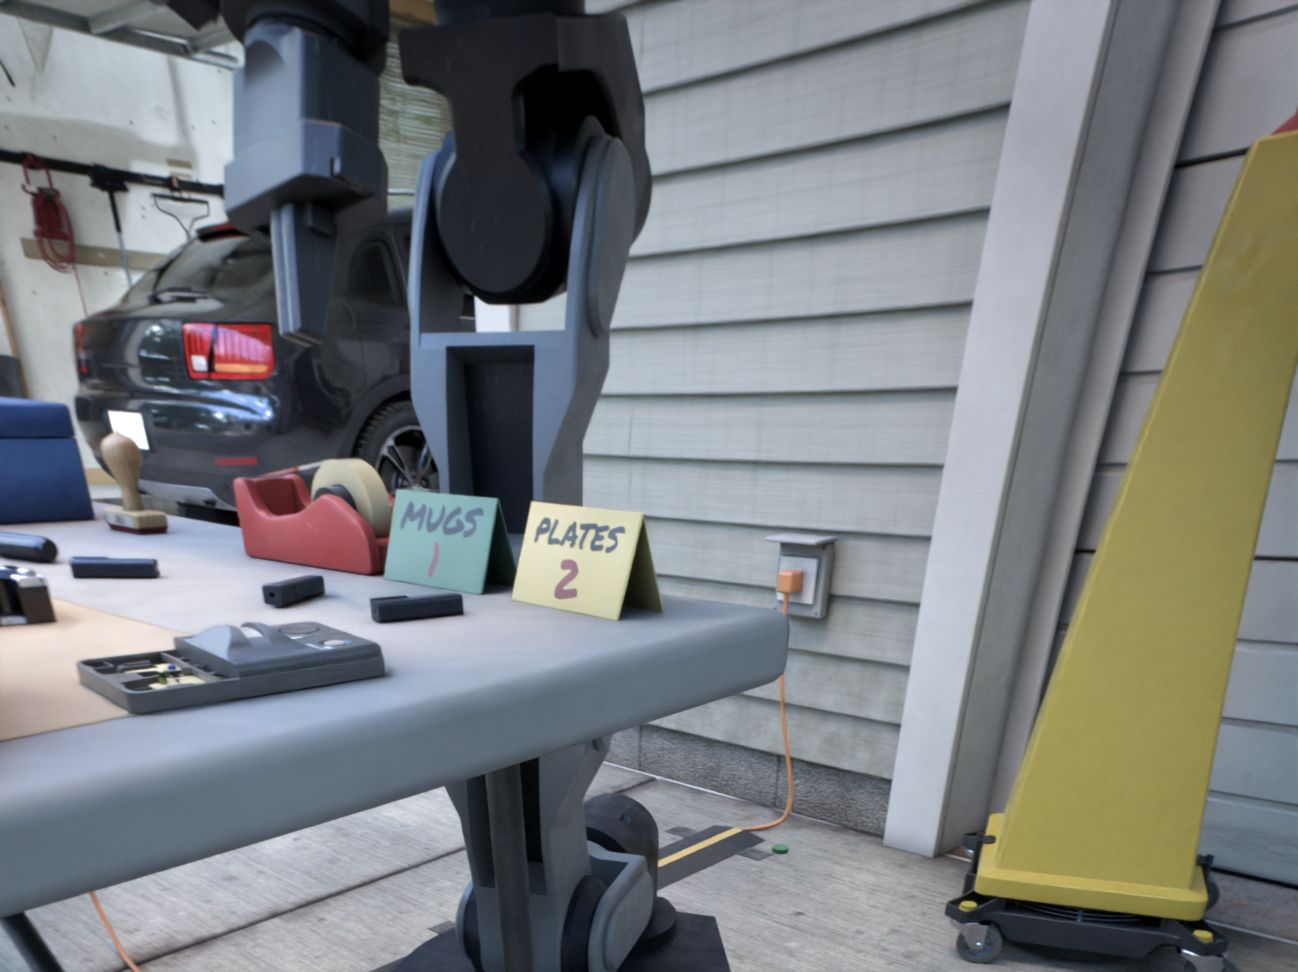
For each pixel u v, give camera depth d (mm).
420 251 978
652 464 2410
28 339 6763
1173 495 1530
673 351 2282
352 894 2107
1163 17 1729
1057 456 1984
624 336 2354
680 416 2321
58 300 6811
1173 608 1573
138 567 792
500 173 924
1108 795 1683
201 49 6454
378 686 525
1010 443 1864
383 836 2376
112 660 535
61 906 2072
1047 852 1743
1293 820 2003
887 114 1875
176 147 7022
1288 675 1936
